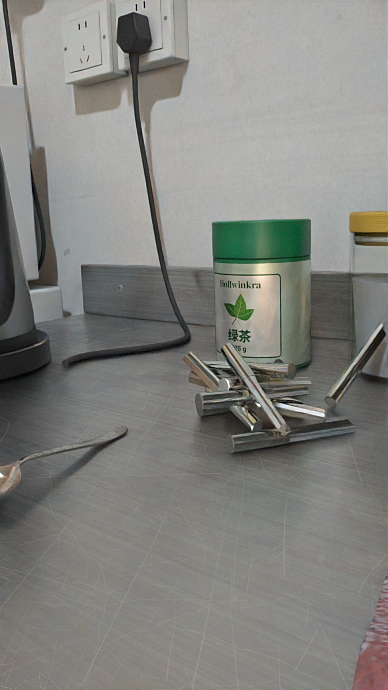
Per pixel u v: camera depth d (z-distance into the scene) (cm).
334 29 59.1
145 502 28.8
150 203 71.7
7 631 19.8
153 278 78.2
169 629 19.7
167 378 50.9
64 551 24.7
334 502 28.1
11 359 52.1
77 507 28.5
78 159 85.0
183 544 25.0
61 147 86.8
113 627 19.9
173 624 20.0
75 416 41.9
